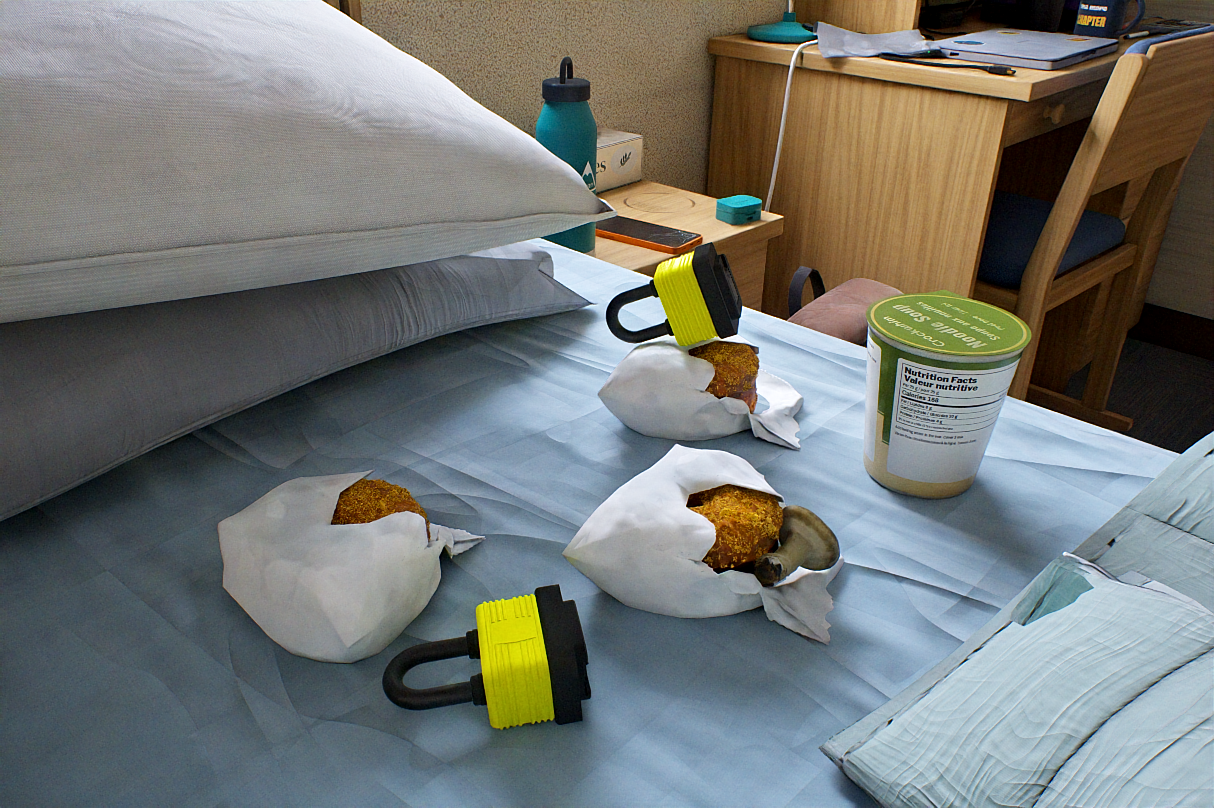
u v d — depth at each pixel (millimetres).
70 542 557
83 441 541
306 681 464
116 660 474
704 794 411
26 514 581
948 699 416
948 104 1539
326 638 448
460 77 1431
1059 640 406
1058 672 388
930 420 581
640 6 1647
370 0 1287
